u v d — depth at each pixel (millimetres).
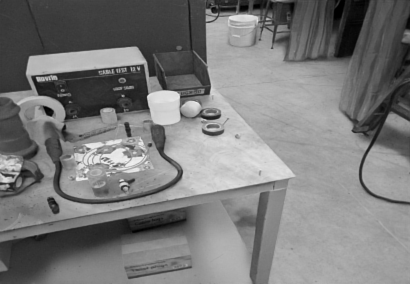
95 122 1174
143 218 1495
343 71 3551
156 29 1425
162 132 1063
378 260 1638
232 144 1054
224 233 1530
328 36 4535
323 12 5075
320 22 5101
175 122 1164
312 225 1824
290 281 1551
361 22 3658
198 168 958
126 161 987
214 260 1413
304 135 2552
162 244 1359
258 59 3863
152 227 1553
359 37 3787
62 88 1085
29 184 909
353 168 2221
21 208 836
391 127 2632
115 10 1337
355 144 2448
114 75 1109
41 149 1043
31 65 1090
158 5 1366
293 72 3544
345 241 1734
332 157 2322
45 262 1414
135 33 1414
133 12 1359
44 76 1053
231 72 3561
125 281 1337
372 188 2060
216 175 932
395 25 3510
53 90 1090
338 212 1900
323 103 2970
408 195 2007
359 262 1630
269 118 2766
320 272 1587
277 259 1649
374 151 2374
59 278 1351
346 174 2172
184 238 1383
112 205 841
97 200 840
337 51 3843
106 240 1505
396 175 2158
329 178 2141
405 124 2667
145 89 1171
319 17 5112
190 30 1473
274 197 977
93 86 1115
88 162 980
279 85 3285
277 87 3248
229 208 1935
